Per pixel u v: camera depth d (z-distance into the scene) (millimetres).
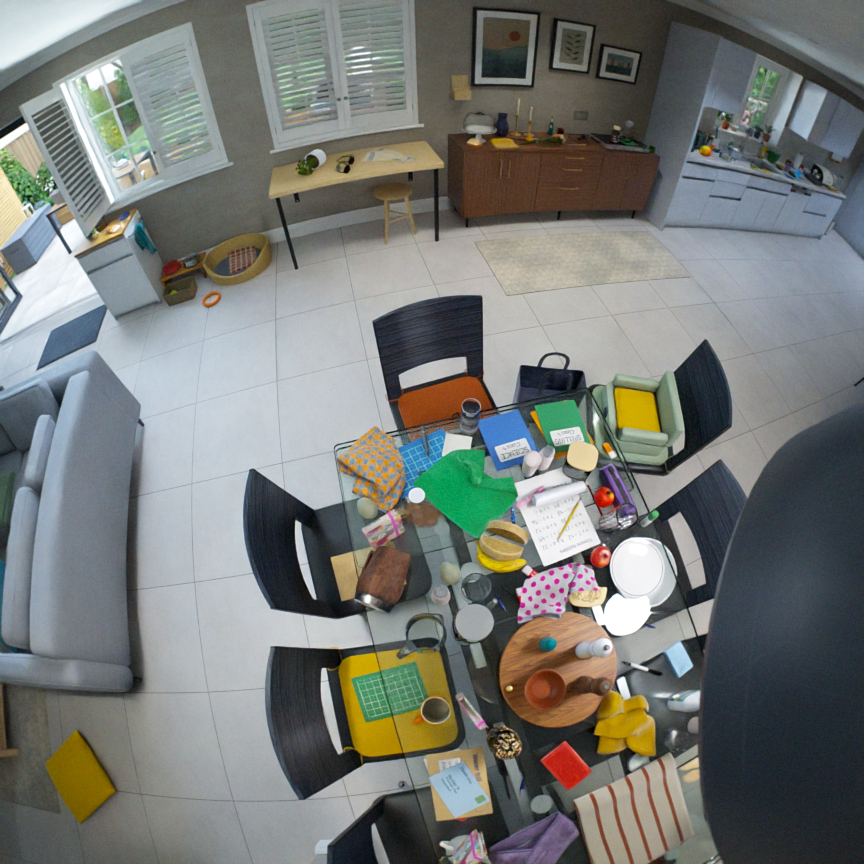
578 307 2907
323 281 3097
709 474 1300
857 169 3468
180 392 2562
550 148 2844
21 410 1624
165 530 2042
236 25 1728
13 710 1283
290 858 1134
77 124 1857
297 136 2681
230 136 2475
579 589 1135
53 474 1409
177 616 1786
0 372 2842
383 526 1160
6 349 3036
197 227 3048
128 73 1686
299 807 1301
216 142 2475
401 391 1909
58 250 4137
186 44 1706
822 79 2310
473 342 1830
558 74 2591
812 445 190
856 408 182
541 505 1339
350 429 2383
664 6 1943
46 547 1221
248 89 2197
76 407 1628
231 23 1701
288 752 847
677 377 1755
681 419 1536
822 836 64
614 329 2792
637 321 2844
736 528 214
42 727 1279
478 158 2834
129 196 2518
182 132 2283
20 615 1009
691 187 3179
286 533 1401
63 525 1340
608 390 1798
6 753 1050
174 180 2593
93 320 3082
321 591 1466
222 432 2386
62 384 1758
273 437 2363
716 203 3382
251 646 1736
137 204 2612
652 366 2613
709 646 178
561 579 1183
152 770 1300
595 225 3562
